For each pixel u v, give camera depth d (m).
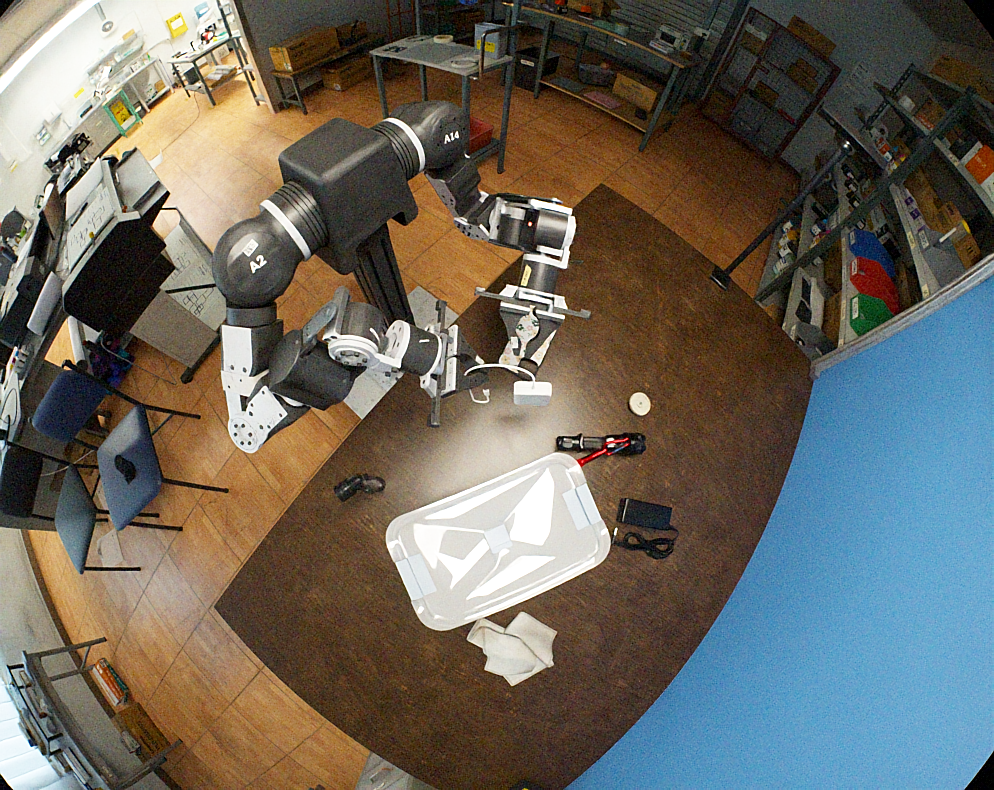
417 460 0.635
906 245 0.800
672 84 1.500
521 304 0.496
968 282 0.193
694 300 0.775
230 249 0.280
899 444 0.343
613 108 2.013
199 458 1.358
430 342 0.403
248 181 1.894
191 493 1.305
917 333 0.365
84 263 0.602
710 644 0.518
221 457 1.371
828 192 2.005
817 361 0.730
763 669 0.354
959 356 0.225
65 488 0.787
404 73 2.388
